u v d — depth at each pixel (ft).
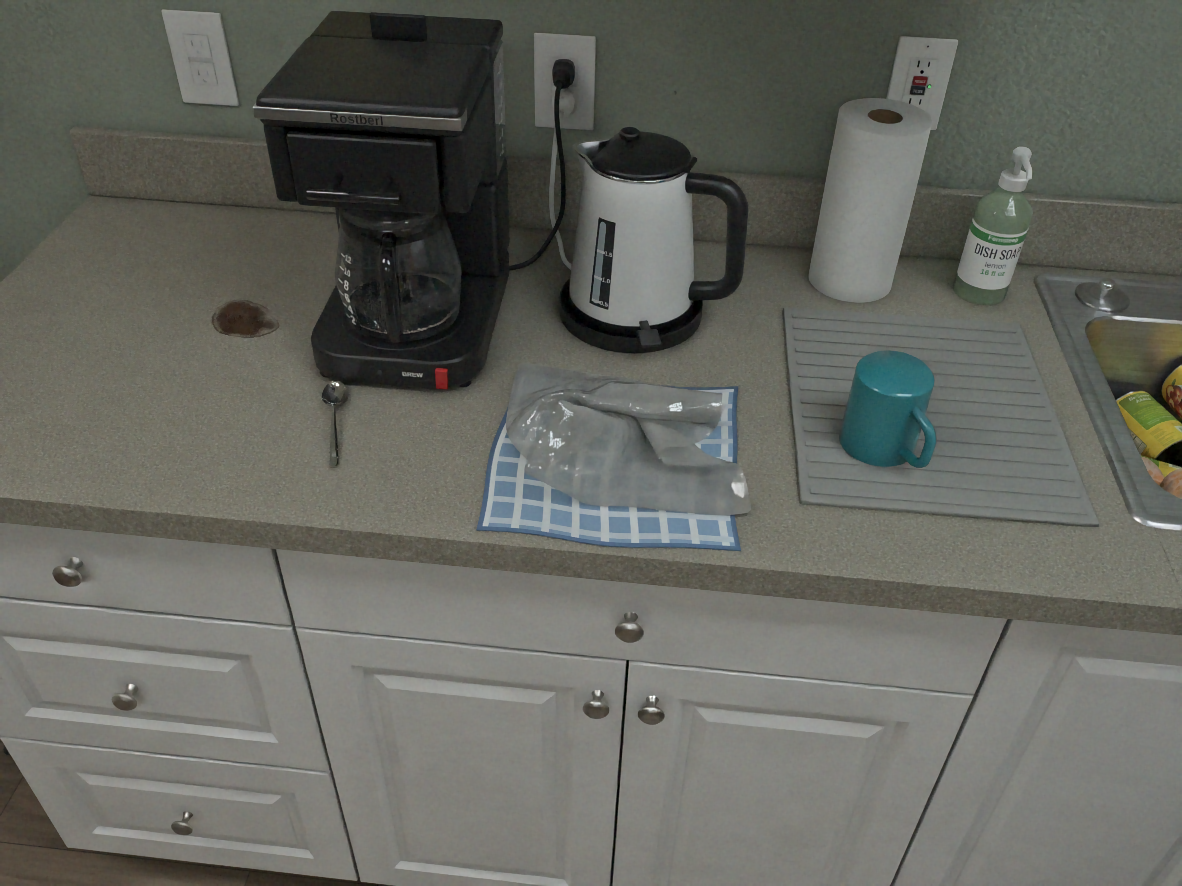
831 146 4.505
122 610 3.890
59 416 3.730
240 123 4.728
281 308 4.291
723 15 4.196
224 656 4.042
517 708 4.023
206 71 4.562
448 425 3.745
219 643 3.947
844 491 3.494
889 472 3.581
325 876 5.113
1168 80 4.179
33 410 3.752
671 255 3.939
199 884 5.476
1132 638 3.399
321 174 3.346
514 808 4.510
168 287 4.390
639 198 3.767
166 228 4.766
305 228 4.797
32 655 4.135
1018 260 4.692
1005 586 3.221
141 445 3.622
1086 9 4.039
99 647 4.083
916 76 4.248
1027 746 3.872
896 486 3.528
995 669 3.571
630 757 4.156
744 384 3.974
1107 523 3.444
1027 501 3.487
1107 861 4.289
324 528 3.342
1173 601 3.191
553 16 4.270
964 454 3.654
